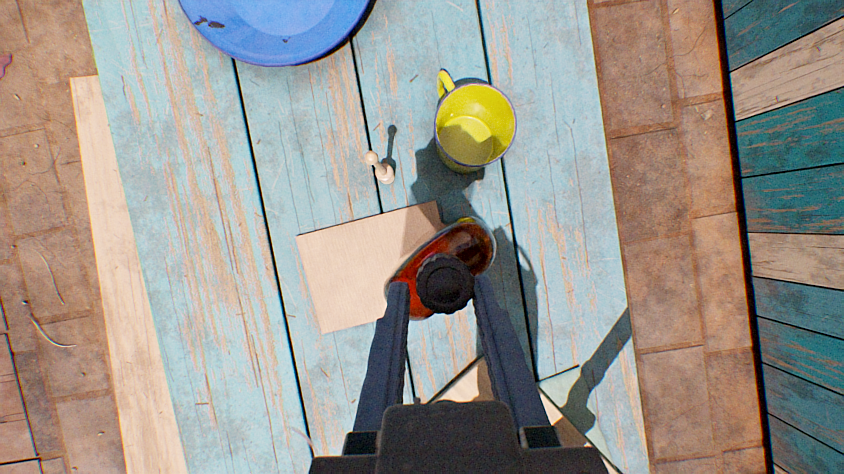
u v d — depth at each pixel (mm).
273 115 373
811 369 927
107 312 693
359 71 368
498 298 381
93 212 680
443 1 361
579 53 362
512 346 131
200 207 382
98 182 676
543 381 385
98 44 372
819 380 912
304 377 392
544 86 365
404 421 73
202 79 372
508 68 365
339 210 379
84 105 666
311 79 370
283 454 399
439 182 374
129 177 381
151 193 382
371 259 377
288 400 394
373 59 367
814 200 853
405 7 362
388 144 372
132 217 384
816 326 897
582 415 386
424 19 363
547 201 373
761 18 902
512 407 107
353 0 344
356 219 379
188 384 396
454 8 361
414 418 73
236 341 391
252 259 384
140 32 370
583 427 387
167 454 711
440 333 385
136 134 378
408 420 73
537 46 363
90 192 677
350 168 375
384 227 374
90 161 673
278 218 381
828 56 777
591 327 382
